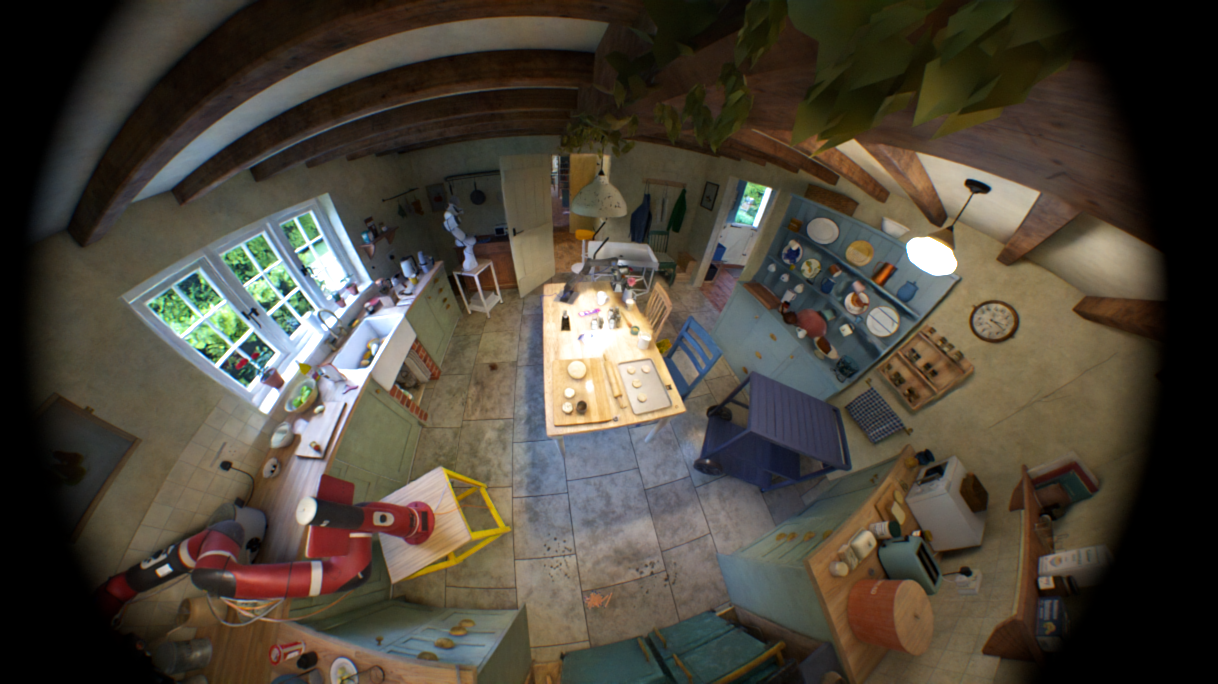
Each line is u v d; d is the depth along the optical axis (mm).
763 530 1100
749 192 12322
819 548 480
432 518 684
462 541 647
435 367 2020
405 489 755
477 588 826
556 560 1037
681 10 69
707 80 135
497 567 952
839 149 613
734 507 1275
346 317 1320
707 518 1238
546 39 334
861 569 341
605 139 436
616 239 3525
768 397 1172
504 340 2561
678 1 64
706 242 3208
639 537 1171
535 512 1276
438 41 262
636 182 2909
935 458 503
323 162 834
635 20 181
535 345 2535
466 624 499
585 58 414
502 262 3054
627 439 1762
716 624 553
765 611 523
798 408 1094
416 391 1730
